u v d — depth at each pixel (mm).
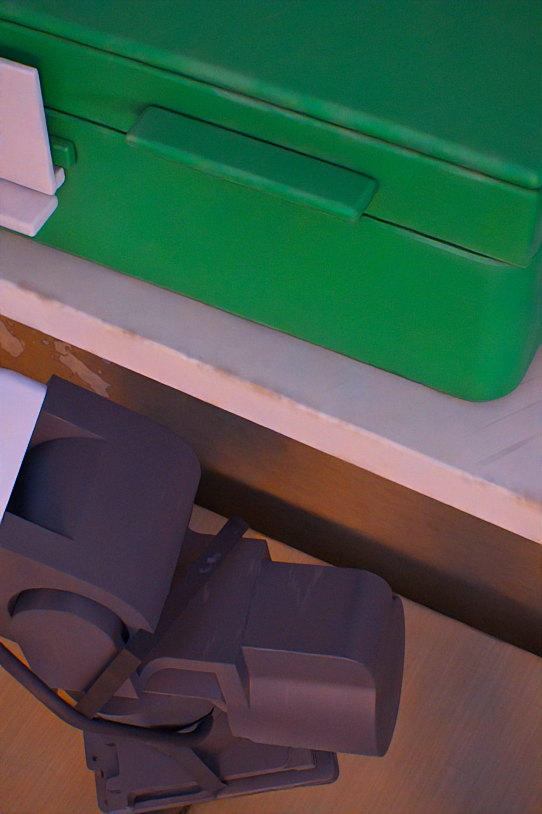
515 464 458
